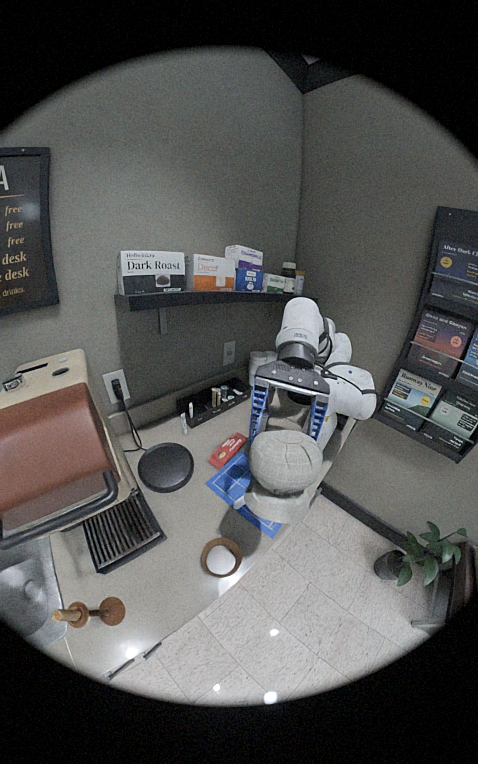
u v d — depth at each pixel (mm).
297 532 971
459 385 424
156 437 623
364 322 747
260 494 185
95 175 255
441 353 463
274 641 406
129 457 531
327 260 776
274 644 392
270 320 985
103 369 503
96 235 337
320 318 326
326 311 883
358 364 831
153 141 277
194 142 334
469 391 393
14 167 128
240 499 413
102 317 444
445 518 506
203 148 360
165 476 472
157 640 140
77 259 335
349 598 538
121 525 309
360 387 398
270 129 424
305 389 269
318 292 880
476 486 392
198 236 521
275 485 162
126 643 123
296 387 271
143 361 590
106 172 265
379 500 851
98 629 131
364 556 741
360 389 389
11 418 139
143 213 382
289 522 159
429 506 591
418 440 590
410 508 684
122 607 180
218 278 476
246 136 400
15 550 224
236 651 371
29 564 237
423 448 623
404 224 448
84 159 216
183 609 200
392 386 703
